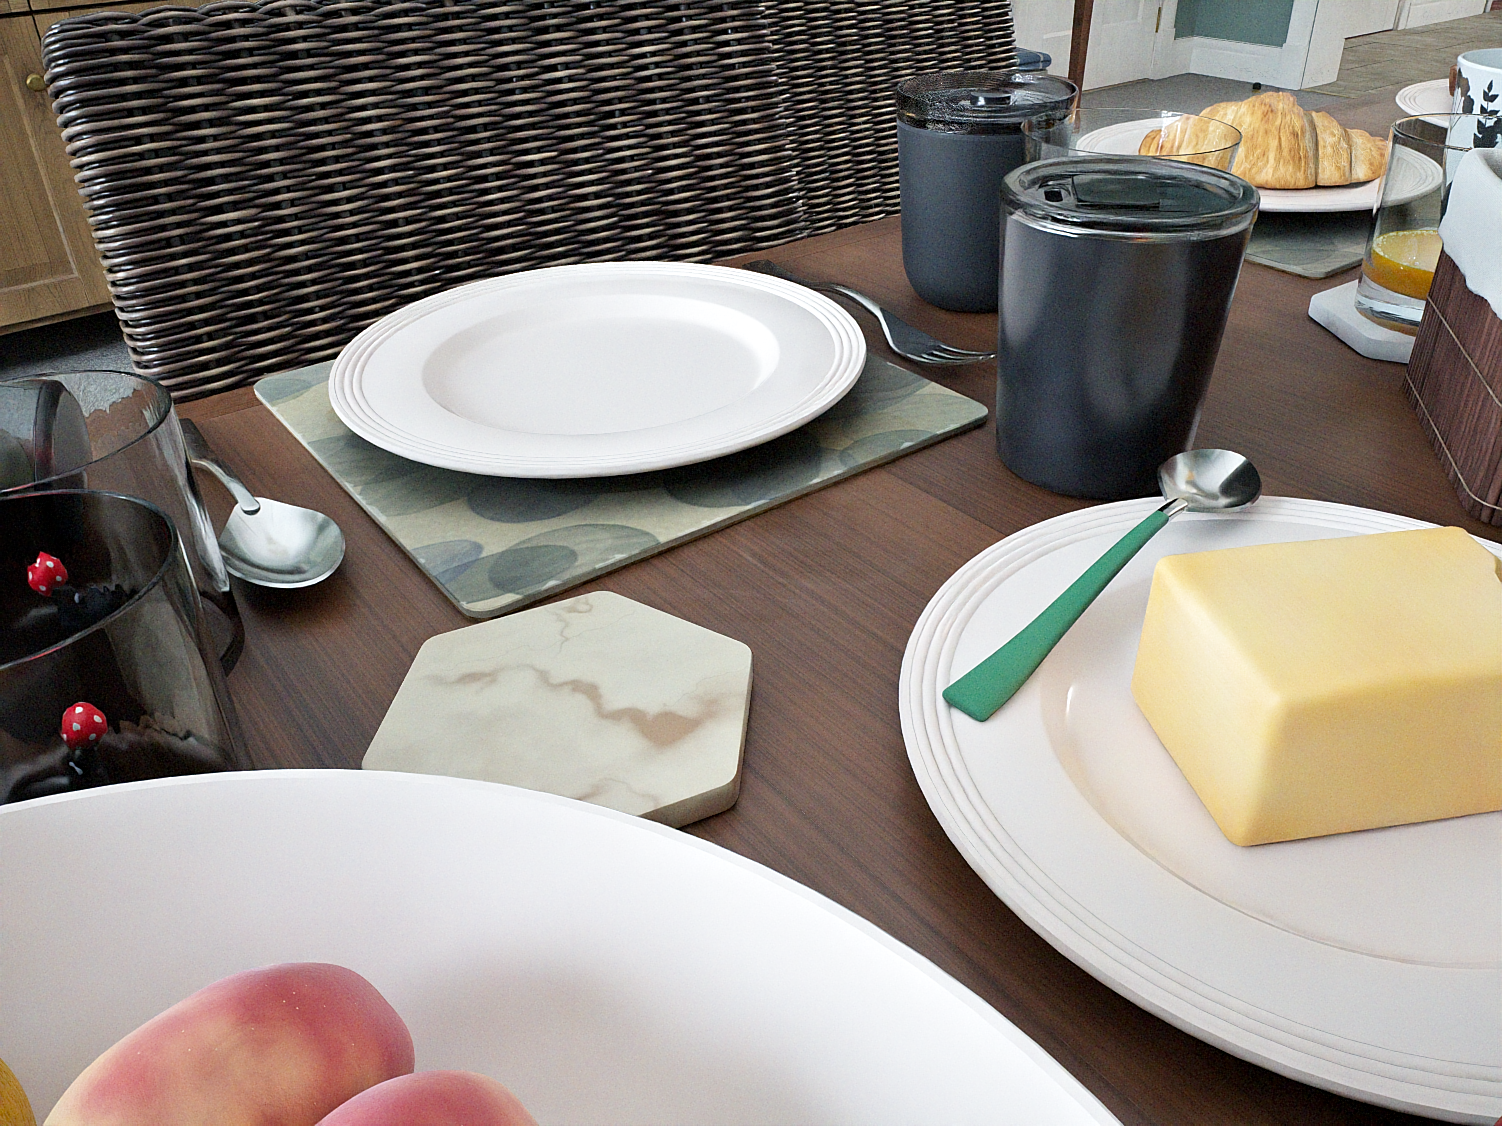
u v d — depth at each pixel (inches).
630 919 8.19
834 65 39.98
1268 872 10.72
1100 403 16.02
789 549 16.16
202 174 22.17
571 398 19.49
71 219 92.48
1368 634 10.59
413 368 19.87
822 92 40.05
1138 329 15.31
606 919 8.26
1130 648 13.65
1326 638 10.55
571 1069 8.34
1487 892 10.45
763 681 13.71
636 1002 8.23
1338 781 10.55
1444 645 10.47
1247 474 15.54
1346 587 11.28
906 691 12.29
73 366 100.73
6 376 99.26
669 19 27.32
